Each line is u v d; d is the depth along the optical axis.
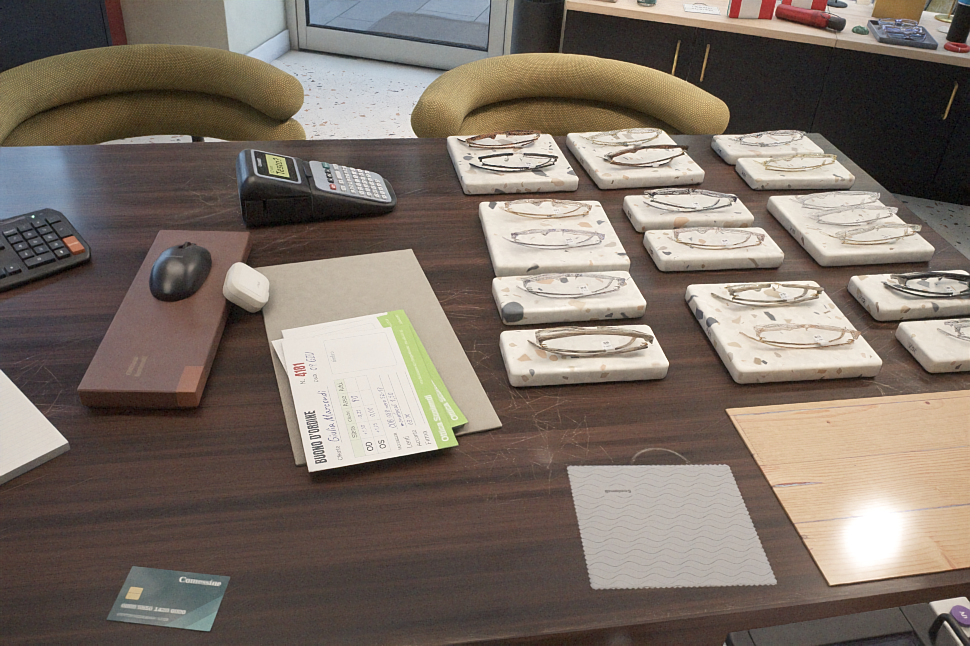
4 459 0.794
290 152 1.402
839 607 0.732
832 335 1.023
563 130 1.942
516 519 0.787
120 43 3.645
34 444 0.812
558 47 3.411
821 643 0.616
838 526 0.800
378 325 0.999
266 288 1.027
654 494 0.823
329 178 1.228
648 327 1.012
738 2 2.954
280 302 1.042
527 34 3.328
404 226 1.222
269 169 1.185
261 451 0.839
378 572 0.729
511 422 0.896
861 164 3.094
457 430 0.875
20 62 2.881
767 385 0.973
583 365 0.945
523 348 0.965
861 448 0.891
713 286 1.096
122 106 1.794
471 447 0.862
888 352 1.041
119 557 0.724
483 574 0.734
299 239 1.175
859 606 0.736
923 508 0.825
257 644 0.665
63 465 0.806
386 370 0.930
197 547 0.738
